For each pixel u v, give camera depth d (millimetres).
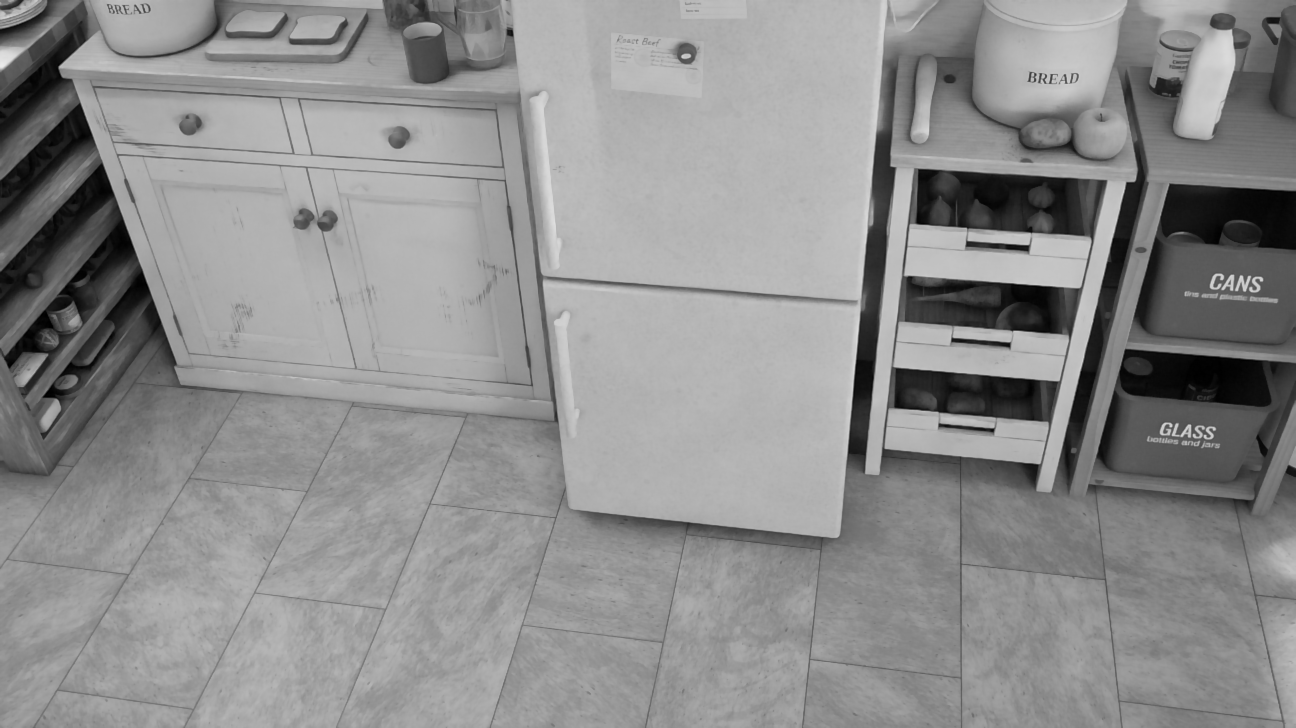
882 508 2861
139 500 2970
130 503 2964
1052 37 2280
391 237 2849
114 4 2614
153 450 3096
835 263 2272
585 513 2885
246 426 3147
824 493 2656
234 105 2683
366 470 3016
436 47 2521
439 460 3031
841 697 2491
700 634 2619
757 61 2044
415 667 2584
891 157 2375
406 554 2813
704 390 2528
